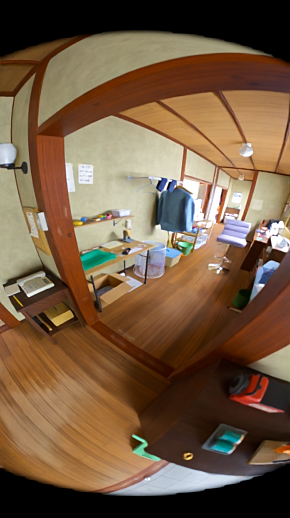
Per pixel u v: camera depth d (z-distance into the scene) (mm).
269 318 252
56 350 1104
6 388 682
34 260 1203
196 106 711
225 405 248
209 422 207
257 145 1308
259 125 785
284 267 256
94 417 613
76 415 609
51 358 1024
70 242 852
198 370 543
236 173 3869
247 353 328
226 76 85
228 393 282
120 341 1250
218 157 2372
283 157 1439
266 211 3167
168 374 960
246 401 225
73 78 174
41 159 502
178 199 1889
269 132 858
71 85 198
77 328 1352
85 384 854
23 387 733
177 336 1308
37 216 692
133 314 1561
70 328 1344
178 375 720
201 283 2094
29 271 1206
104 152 1145
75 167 1053
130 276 2219
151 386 868
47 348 1109
